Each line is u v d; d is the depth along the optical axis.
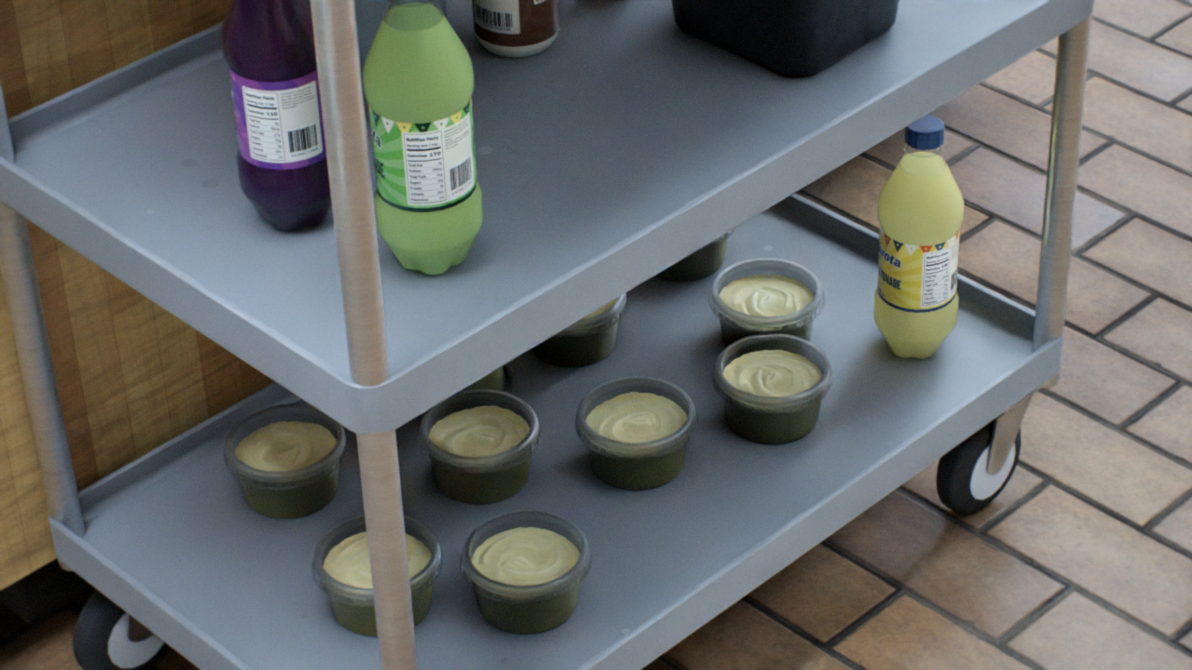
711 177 1.857
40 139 1.926
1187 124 2.847
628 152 1.888
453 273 1.769
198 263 1.788
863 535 2.306
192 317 1.749
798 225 2.436
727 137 1.900
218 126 1.934
